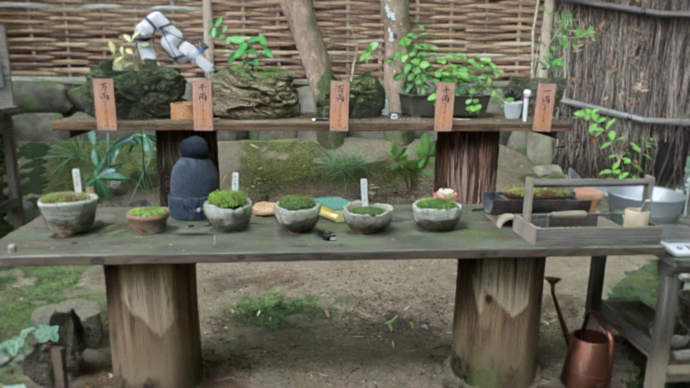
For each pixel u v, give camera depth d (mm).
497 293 1658
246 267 2753
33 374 1733
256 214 1779
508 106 3063
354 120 2880
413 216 1689
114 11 3995
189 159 1721
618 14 3981
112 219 1730
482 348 1713
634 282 2611
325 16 4104
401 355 1946
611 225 1609
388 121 2854
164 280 1573
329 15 4114
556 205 1703
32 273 2652
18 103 3910
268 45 4116
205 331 2099
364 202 1672
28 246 1471
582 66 4170
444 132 3074
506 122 2881
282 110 2911
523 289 1655
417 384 1772
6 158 3071
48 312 1966
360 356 1936
